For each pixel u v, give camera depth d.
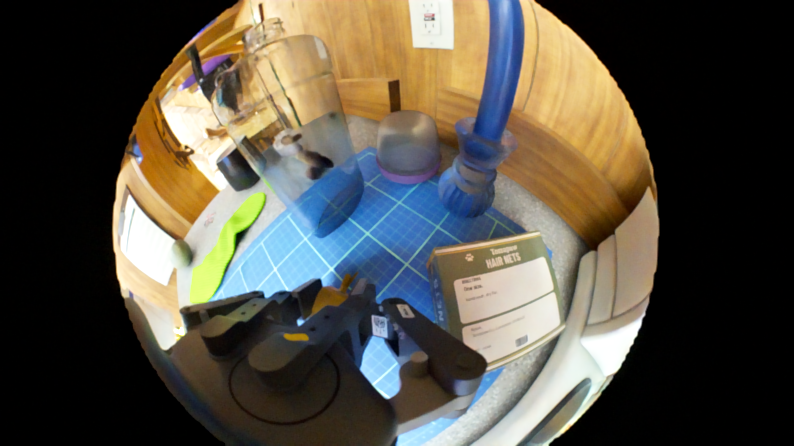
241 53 0.344
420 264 0.138
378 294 0.129
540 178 0.147
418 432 0.058
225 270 0.153
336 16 0.122
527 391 0.053
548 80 0.065
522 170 0.163
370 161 0.218
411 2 0.063
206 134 0.580
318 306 0.099
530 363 0.075
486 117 0.079
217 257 0.159
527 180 0.166
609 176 0.058
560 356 0.052
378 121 0.295
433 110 0.232
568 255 0.118
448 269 0.095
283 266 0.149
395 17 0.103
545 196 0.154
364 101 0.278
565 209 0.134
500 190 0.175
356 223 0.167
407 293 0.127
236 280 0.143
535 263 0.086
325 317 0.051
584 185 0.093
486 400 0.067
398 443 0.050
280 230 0.173
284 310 0.075
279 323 0.051
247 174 0.206
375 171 0.205
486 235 0.145
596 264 0.070
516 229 0.144
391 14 0.099
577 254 0.114
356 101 0.292
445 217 0.160
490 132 0.086
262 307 0.050
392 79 0.213
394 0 0.067
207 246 0.180
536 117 0.117
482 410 0.061
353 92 0.274
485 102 0.072
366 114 0.307
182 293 0.131
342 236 0.160
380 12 0.099
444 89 0.162
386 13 0.099
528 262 0.088
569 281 0.103
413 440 0.052
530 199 0.164
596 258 0.073
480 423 0.052
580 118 0.062
